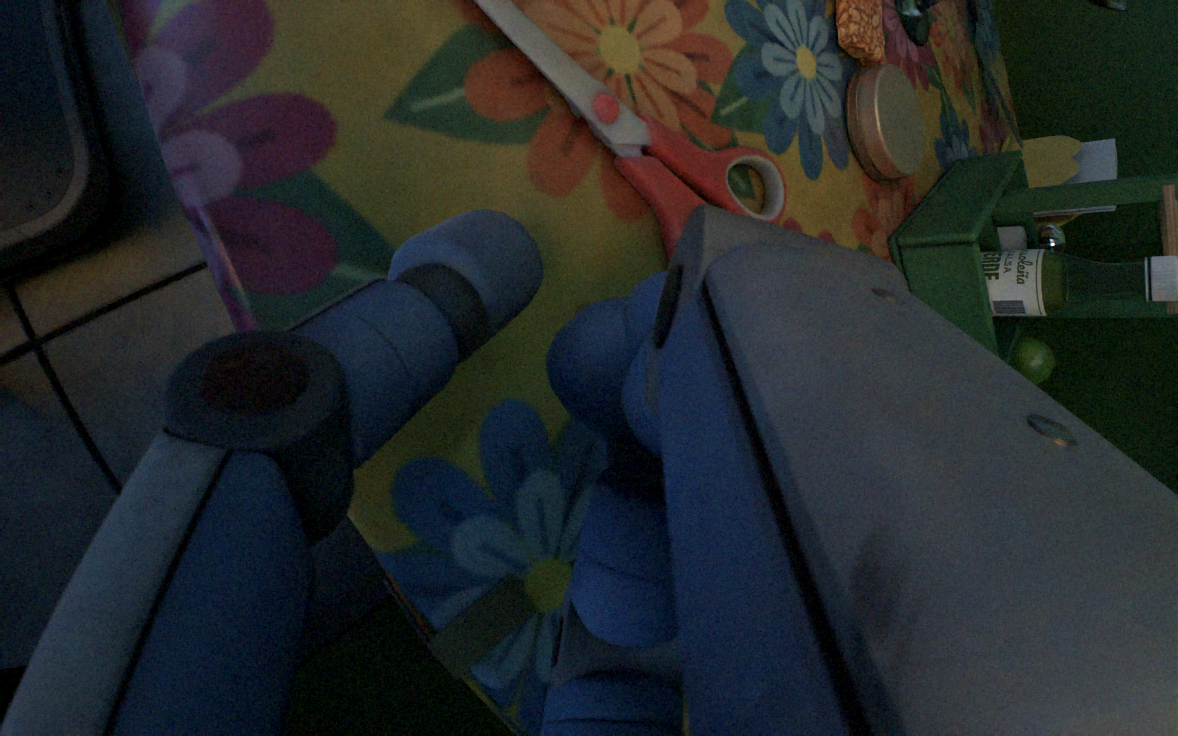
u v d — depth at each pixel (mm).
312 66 123
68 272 438
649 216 213
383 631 594
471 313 87
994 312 369
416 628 143
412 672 520
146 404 504
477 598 152
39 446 396
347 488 61
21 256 315
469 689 487
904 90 352
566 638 74
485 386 160
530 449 171
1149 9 816
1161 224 324
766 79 273
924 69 440
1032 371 519
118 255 486
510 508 163
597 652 75
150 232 517
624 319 90
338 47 128
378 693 494
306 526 54
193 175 102
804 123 297
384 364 66
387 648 563
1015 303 353
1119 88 906
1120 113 923
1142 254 945
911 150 354
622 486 82
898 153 338
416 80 145
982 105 567
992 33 633
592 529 81
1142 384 625
